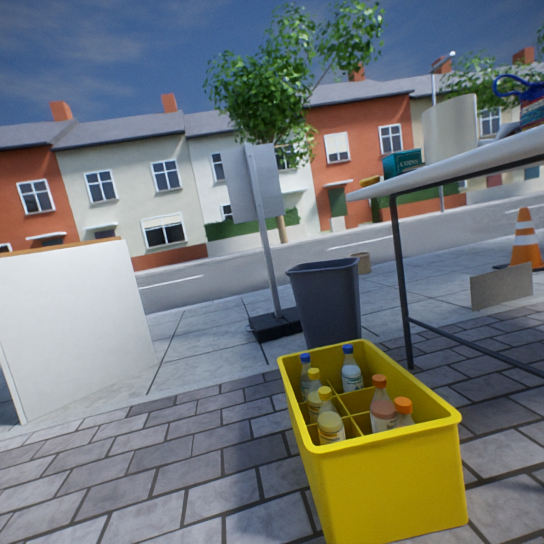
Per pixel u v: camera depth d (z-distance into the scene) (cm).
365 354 90.7
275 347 153.9
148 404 120.3
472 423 78.8
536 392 86.3
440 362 110.0
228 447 87.1
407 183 70.3
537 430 73.6
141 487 78.5
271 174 169.8
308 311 131.6
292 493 68.3
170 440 95.3
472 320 140.3
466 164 53.6
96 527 69.9
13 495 85.7
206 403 112.8
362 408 83.1
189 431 97.9
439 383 97.9
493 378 95.5
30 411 125.2
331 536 53.9
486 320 137.6
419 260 302.4
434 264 272.0
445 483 53.8
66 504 78.2
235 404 108.8
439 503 54.3
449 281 209.7
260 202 166.4
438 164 59.9
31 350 125.3
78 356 136.5
